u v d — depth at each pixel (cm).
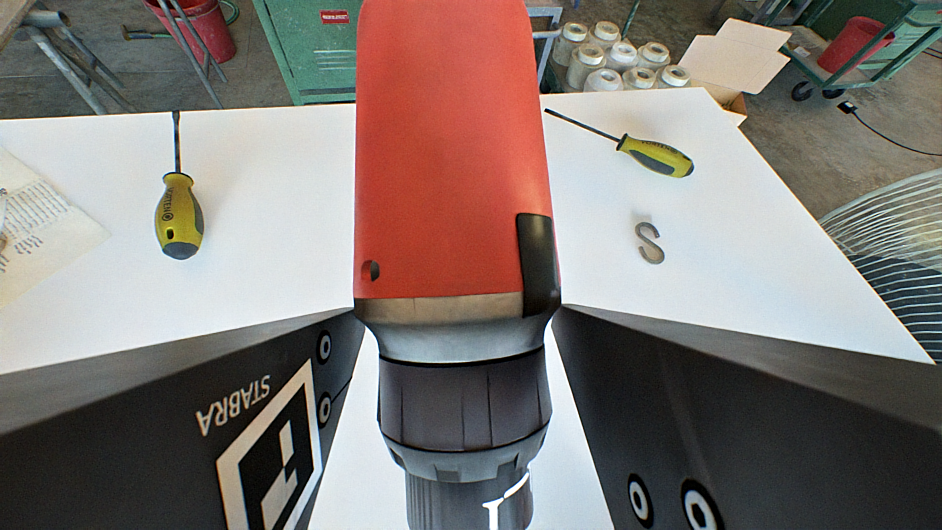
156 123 42.2
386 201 8.2
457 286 7.6
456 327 7.9
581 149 48.0
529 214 8.3
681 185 46.6
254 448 5.2
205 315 31.6
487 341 8.5
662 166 44.9
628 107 54.0
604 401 7.5
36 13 76.8
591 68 156.4
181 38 140.0
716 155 50.5
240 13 208.8
